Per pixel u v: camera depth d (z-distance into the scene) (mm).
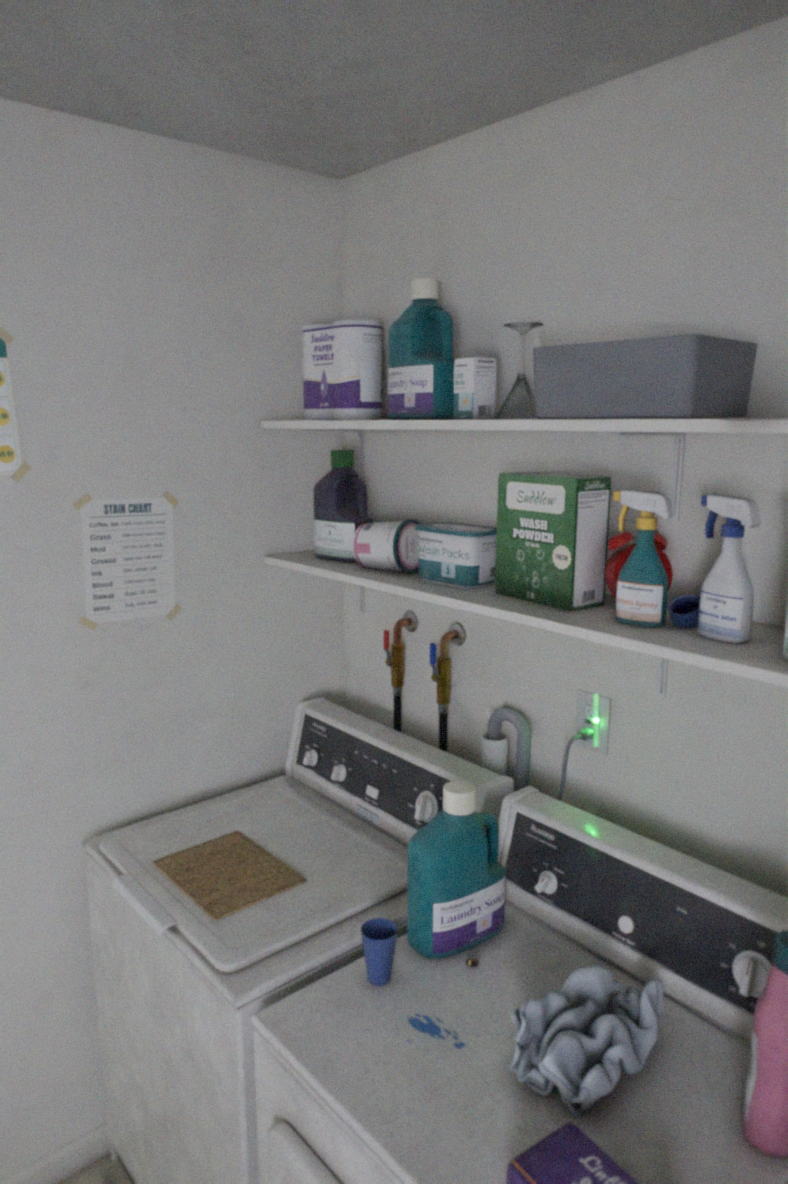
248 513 2055
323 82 1485
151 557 1903
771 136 1278
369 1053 1213
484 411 1582
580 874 1483
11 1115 1897
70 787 1865
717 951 1285
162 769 2012
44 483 1721
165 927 1489
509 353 1735
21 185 1603
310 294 2072
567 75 1453
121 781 1945
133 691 1929
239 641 2098
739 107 1309
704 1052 1216
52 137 1625
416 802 1791
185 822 1878
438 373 1666
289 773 2169
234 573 2057
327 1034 1251
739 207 1330
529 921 1538
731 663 1160
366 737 1960
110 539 1833
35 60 1396
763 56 1271
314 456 2159
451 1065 1191
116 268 1748
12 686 1745
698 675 1498
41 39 1320
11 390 1650
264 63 1407
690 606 1386
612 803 1685
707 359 1200
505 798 1628
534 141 1616
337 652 2316
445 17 1247
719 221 1358
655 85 1411
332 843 1786
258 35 1306
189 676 2020
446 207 1816
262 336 2002
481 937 1464
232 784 2154
